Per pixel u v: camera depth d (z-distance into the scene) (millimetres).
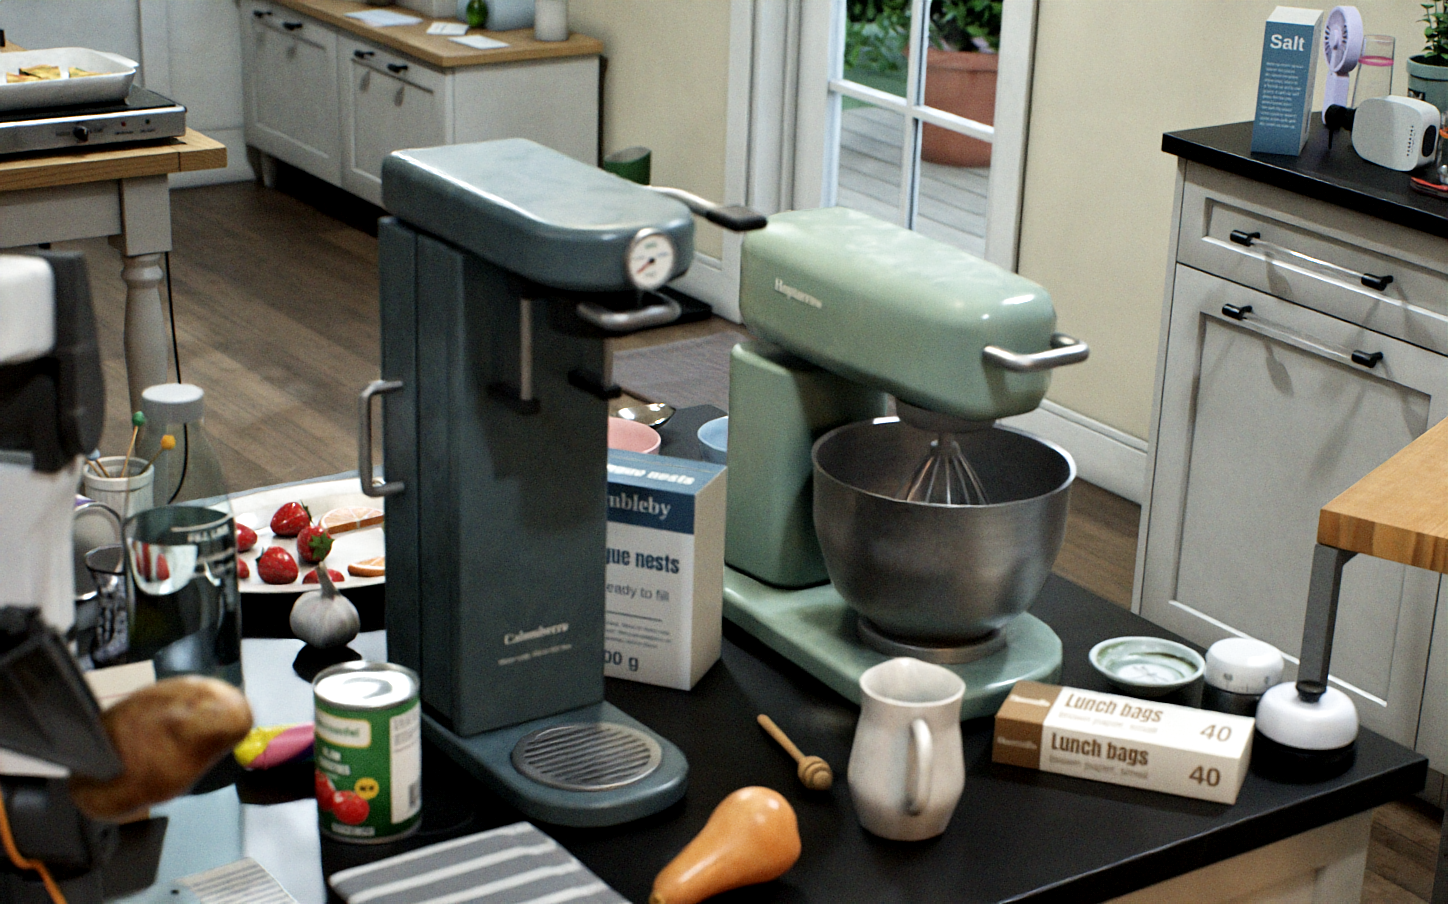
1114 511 5270
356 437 5441
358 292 6369
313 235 6805
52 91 4371
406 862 1867
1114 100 5157
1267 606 4247
